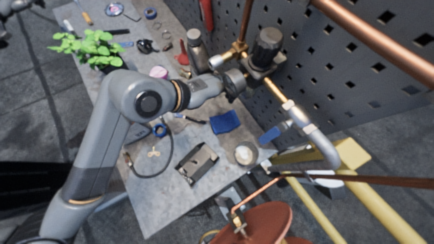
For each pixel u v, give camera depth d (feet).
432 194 4.059
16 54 6.165
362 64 0.671
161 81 0.838
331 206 4.028
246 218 1.898
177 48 2.382
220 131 1.830
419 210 3.959
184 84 0.946
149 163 1.830
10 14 2.032
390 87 0.637
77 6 2.775
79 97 5.442
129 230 4.046
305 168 1.080
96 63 1.646
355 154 1.485
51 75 5.786
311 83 0.931
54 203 0.939
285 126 0.886
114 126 0.937
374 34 0.504
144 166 1.821
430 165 4.270
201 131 1.932
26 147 4.922
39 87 5.631
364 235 3.823
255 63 0.922
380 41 0.498
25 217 4.284
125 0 2.787
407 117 4.701
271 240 1.240
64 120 5.173
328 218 3.947
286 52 1.056
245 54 1.055
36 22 6.696
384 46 0.495
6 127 5.174
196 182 1.738
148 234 1.595
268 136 1.091
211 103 2.051
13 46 6.299
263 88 1.409
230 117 1.881
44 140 4.972
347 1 0.615
